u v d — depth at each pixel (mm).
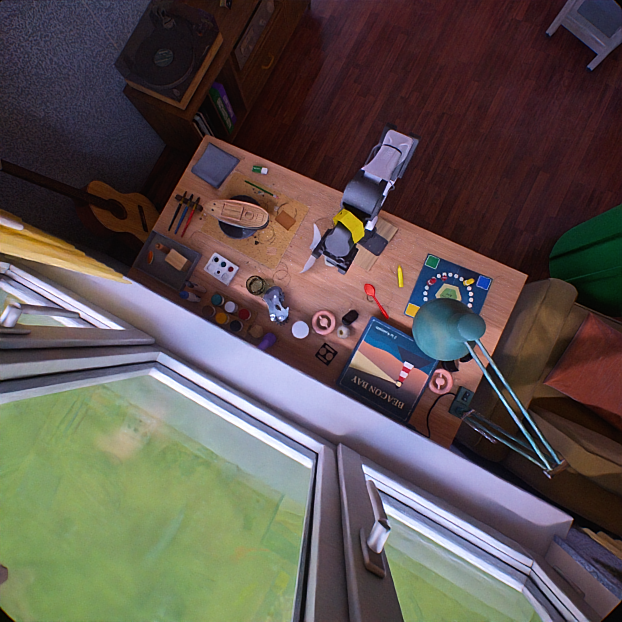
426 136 1943
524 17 1981
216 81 1778
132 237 1631
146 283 1188
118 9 1409
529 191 1844
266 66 1880
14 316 484
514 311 1326
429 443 816
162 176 2073
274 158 2015
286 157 2009
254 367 882
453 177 1895
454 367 1025
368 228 962
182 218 1190
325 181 1965
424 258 1105
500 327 1054
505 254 1812
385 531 393
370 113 1995
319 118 2022
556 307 1187
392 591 355
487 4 2015
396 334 1023
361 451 829
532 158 1867
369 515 500
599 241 1436
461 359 1050
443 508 706
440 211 1877
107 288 952
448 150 1919
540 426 1097
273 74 2092
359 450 830
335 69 2056
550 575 640
